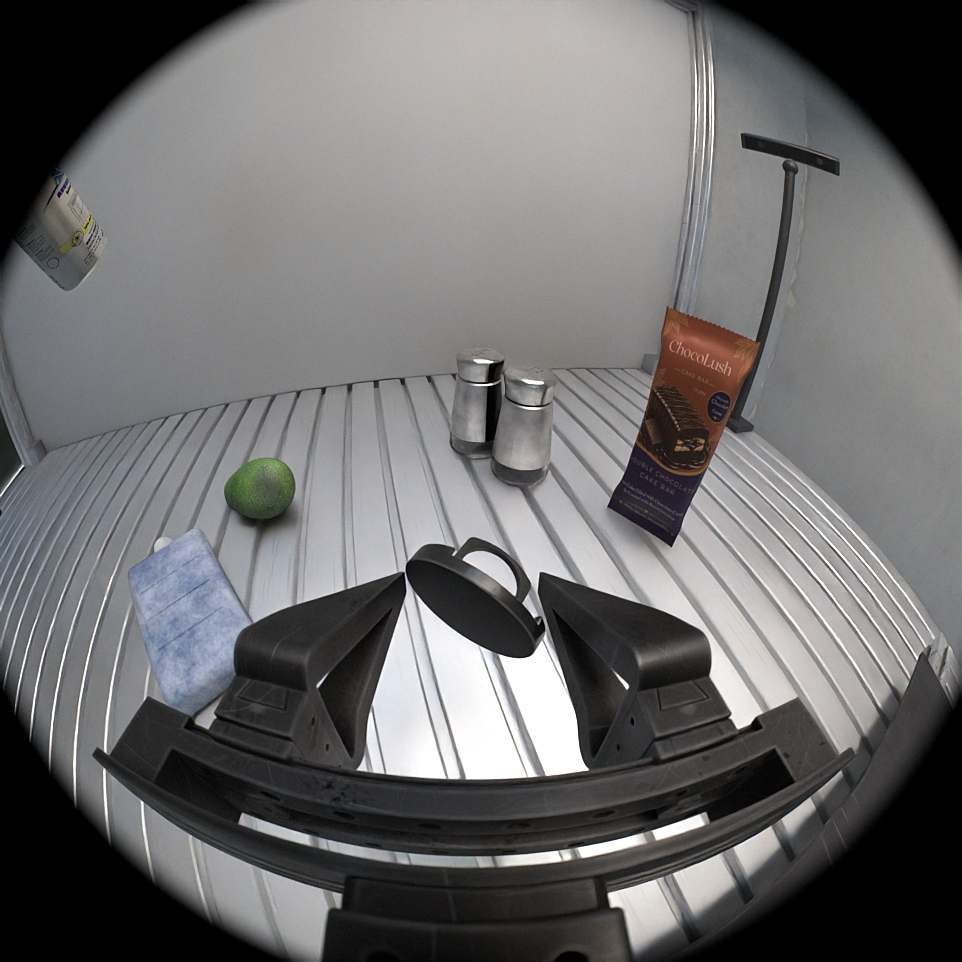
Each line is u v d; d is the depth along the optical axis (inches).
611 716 3.39
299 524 12.23
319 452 15.71
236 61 6.47
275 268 16.16
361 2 6.14
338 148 13.06
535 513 14.04
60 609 6.45
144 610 6.86
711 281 28.28
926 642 6.04
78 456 14.08
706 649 2.53
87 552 8.85
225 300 16.03
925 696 3.27
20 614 4.89
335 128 12.19
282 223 14.73
